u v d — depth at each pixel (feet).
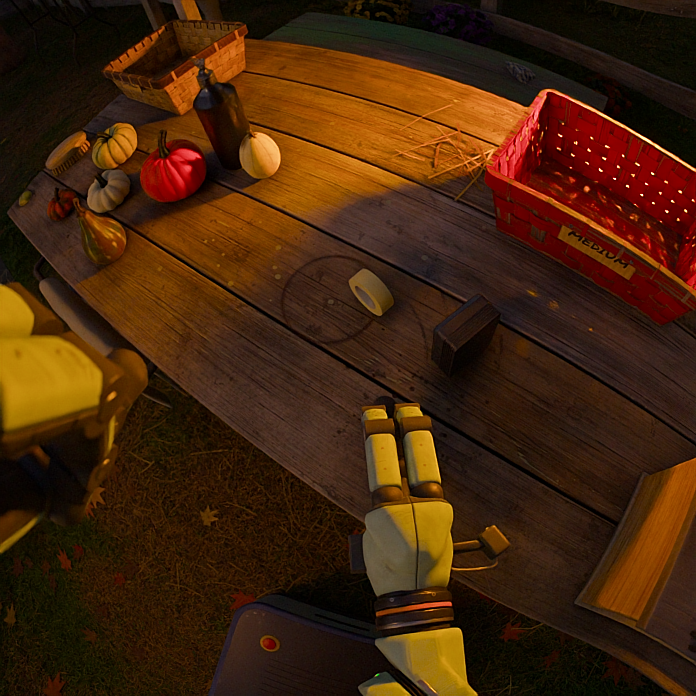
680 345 1.534
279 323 1.890
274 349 1.782
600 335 1.615
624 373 1.537
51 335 0.387
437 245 1.877
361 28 5.058
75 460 0.408
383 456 1.113
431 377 1.650
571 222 1.429
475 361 1.651
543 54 6.392
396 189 2.032
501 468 1.479
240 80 2.639
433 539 0.946
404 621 0.884
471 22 5.326
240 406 1.704
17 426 0.222
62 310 2.399
